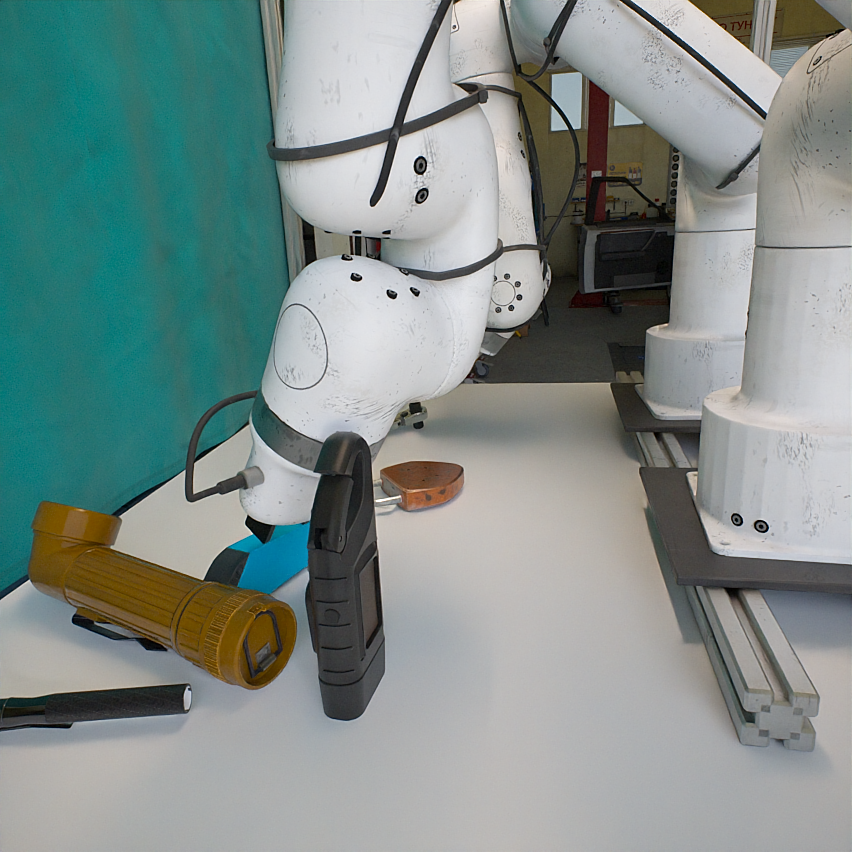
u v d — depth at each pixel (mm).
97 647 420
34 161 523
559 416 836
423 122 321
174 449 700
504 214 631
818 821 282
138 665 400
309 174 320
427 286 381
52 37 545
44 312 527
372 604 357
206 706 363
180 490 660
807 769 307
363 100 308
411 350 351
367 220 336
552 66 664
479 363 4796
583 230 6605
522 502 595
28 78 520
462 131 345
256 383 907
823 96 358
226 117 822
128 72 632
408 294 351
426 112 323
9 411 495
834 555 401
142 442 656
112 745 340
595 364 5058
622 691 359
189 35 739
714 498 445
